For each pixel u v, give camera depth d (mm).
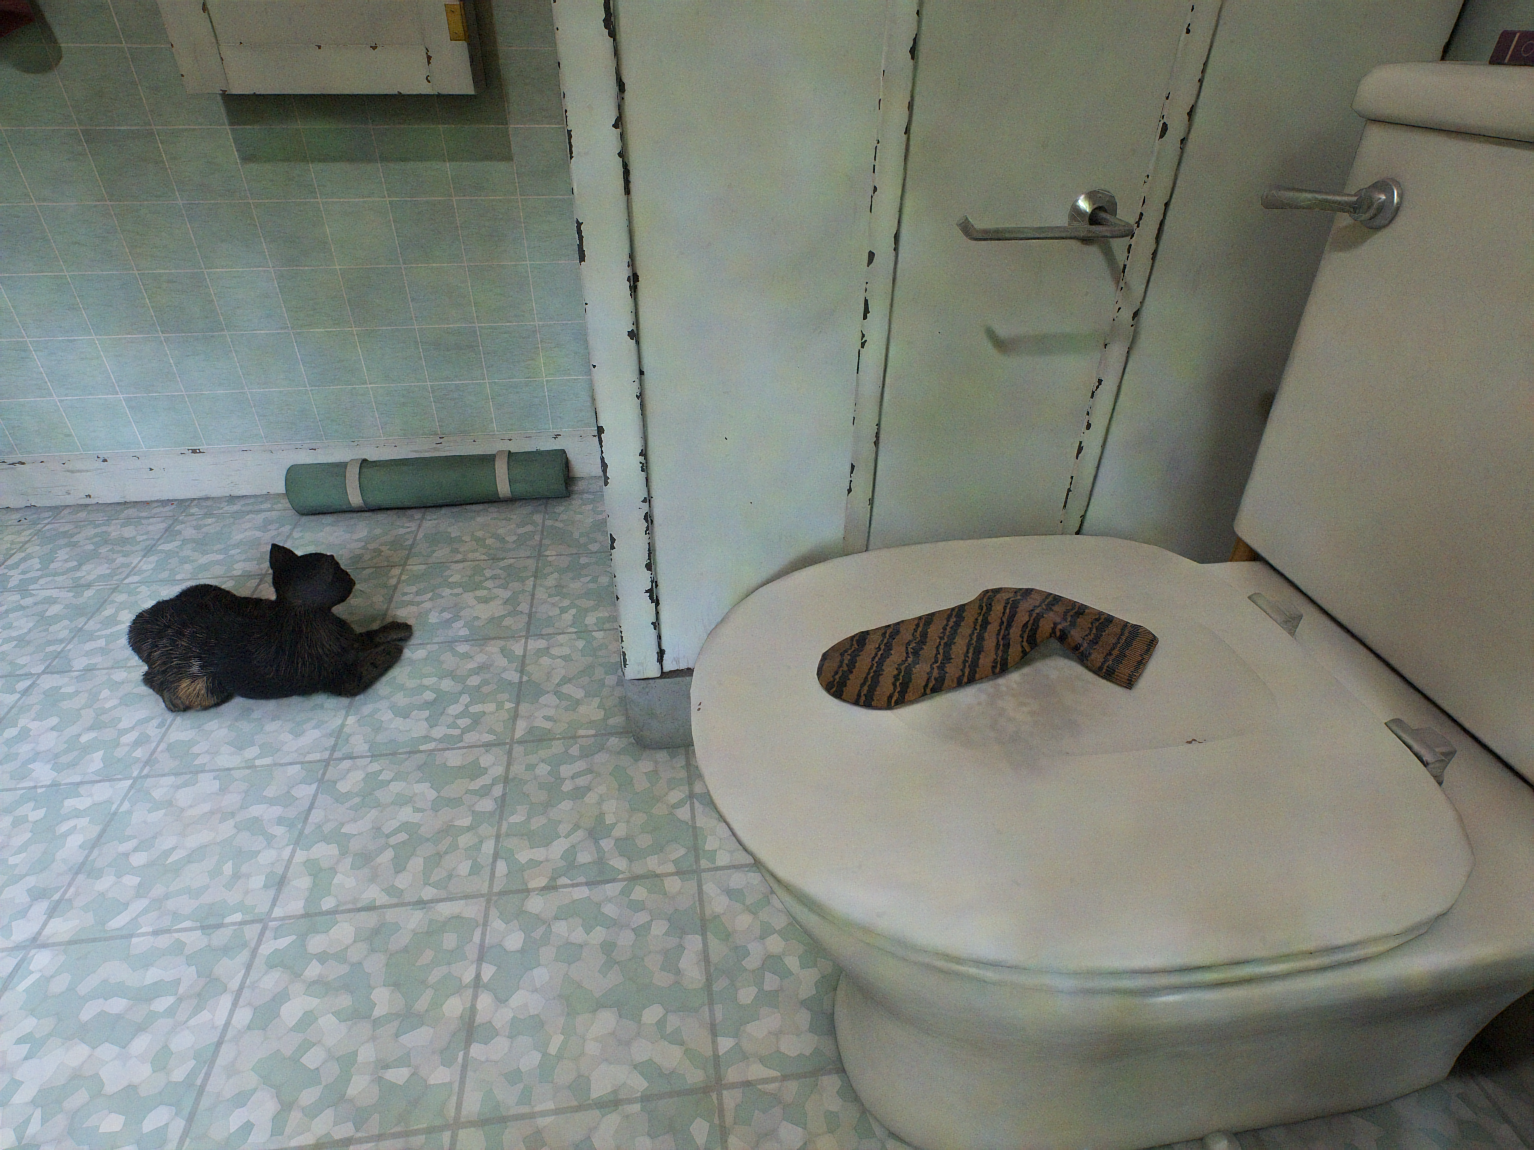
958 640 555
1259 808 451
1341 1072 687
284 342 1490
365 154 1346
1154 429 919
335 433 1596
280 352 1499
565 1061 759
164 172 1321
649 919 879
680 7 643
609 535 886
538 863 936
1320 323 652
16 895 895
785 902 484
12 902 888
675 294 764
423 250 1438
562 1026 785
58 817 982
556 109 1348
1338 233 628
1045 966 390
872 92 694
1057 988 404
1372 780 469
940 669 530
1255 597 639
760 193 726
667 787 1030
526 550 1481
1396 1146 709
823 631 577
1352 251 616
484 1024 786
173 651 1112
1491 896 463
